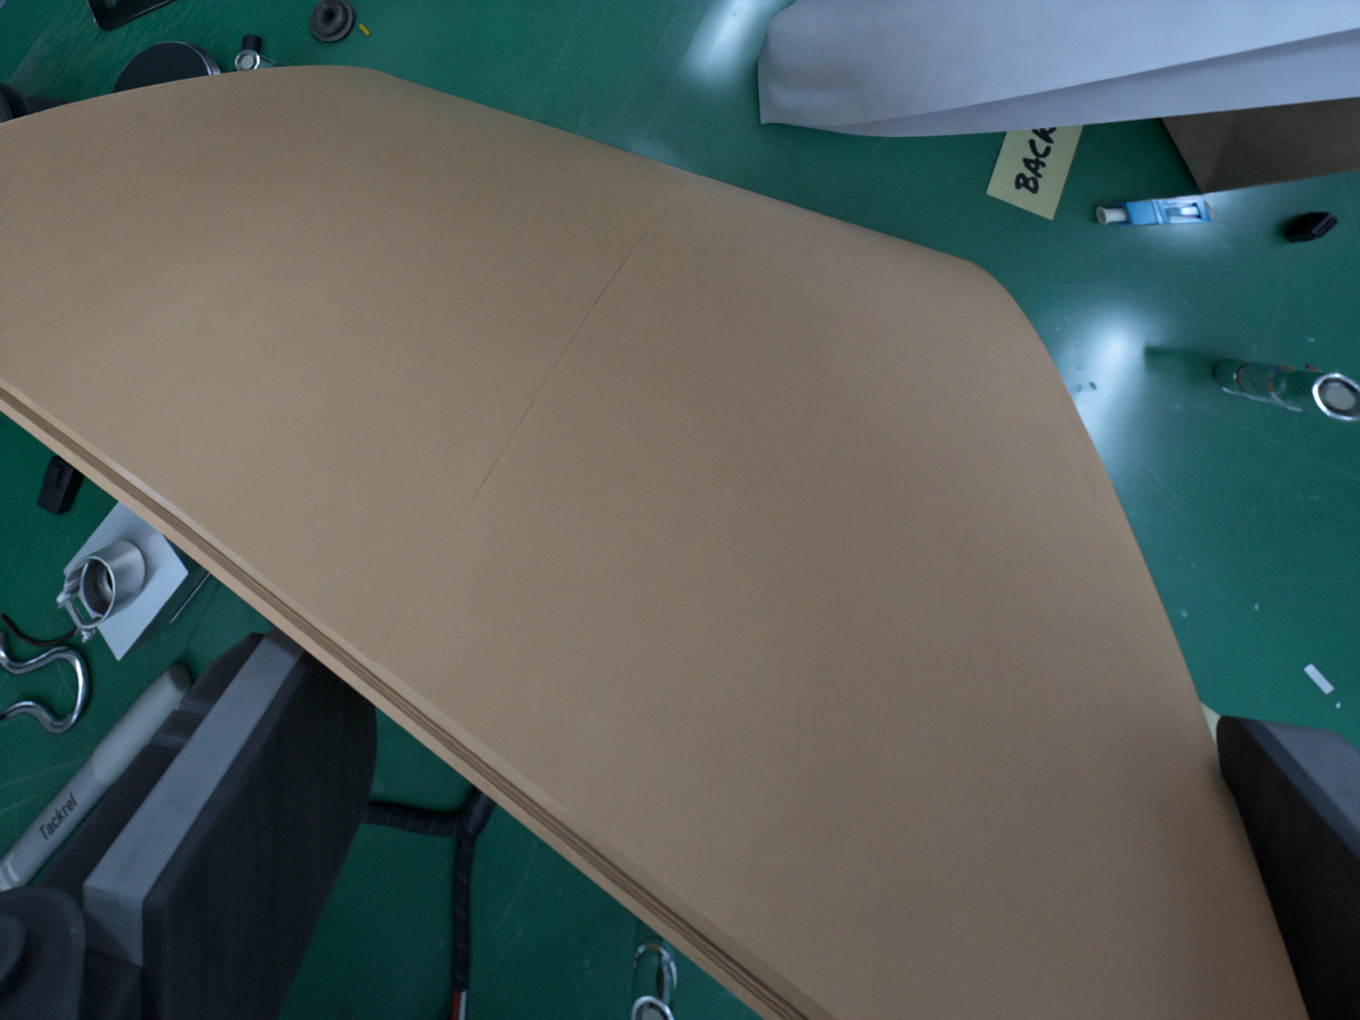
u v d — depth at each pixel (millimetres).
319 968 286
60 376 91
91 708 336
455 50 388
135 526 323
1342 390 227
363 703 84
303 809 71
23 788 333
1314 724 239
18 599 359
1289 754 60
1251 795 62
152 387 91
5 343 95
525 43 379
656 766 62
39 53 459
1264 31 146
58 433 85
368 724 85
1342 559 248
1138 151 298
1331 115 233
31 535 367
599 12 374
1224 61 178
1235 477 261
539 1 384
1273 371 246
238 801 62
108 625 313
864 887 56
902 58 243
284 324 105
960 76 221
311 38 412
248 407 91
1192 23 161
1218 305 277
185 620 337
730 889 55
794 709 67
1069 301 289
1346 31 157
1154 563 260
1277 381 243
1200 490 263
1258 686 244
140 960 53
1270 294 274
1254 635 248
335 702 79
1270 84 171
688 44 357
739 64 348
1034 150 306
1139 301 283
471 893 281
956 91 222
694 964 259
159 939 53
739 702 67
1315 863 56
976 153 312
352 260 121
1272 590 250
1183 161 293
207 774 63
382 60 397
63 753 333
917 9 238
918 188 314
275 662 75
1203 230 285
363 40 404
